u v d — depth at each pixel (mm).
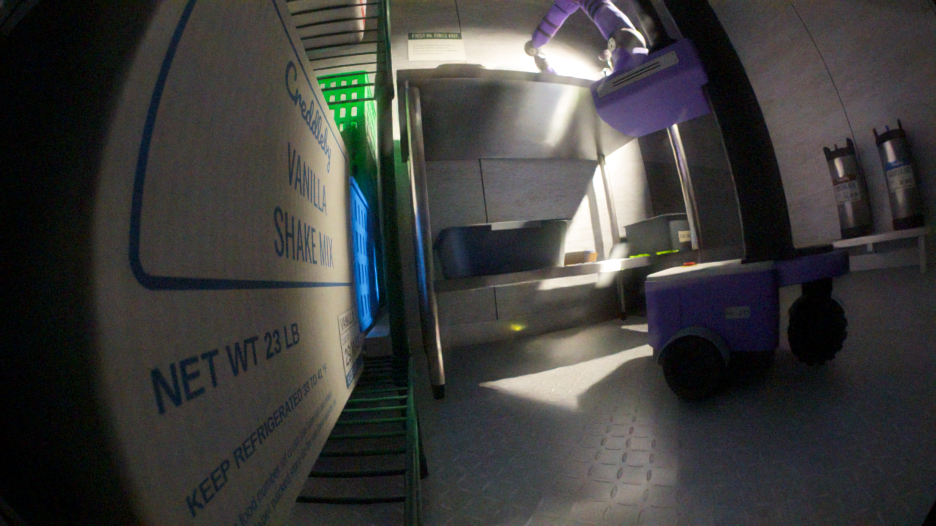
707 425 349
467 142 1192
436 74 753
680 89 522
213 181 83
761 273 380
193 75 65
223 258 89
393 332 404
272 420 105
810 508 100
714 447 290
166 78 53
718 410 376
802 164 1177
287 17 134
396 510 310
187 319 65
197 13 58
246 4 87
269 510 79
